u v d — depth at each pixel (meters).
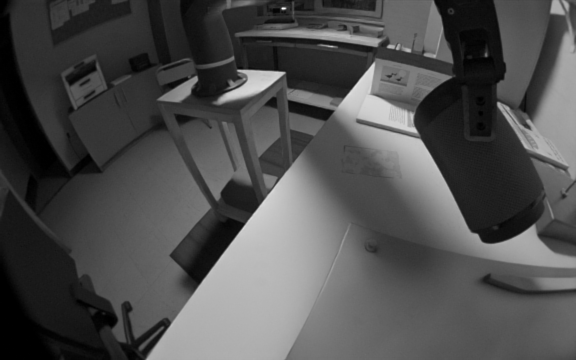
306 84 2.271
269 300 0.141
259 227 0.203
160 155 1.507
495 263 0.143
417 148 0.328
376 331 0.111
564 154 0.312
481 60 0.065
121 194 1.084
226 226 1.065
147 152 1.521
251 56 2.552
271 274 0.162
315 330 0.113
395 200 0.240
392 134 0.358
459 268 0.149
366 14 1.783
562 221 0.132
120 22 1.220
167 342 0.081
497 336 0.078
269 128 1.917
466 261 0.153
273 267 0.168
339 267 0.160
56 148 0.804
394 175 0.276
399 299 0.133
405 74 0.417
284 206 0.228
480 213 0.102
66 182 0.955
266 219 0.212
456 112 0.116
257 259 0.173
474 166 0.106
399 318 0.119
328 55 2.132
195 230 1.006
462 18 0.059
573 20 0.214
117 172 1.255
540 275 0.110
